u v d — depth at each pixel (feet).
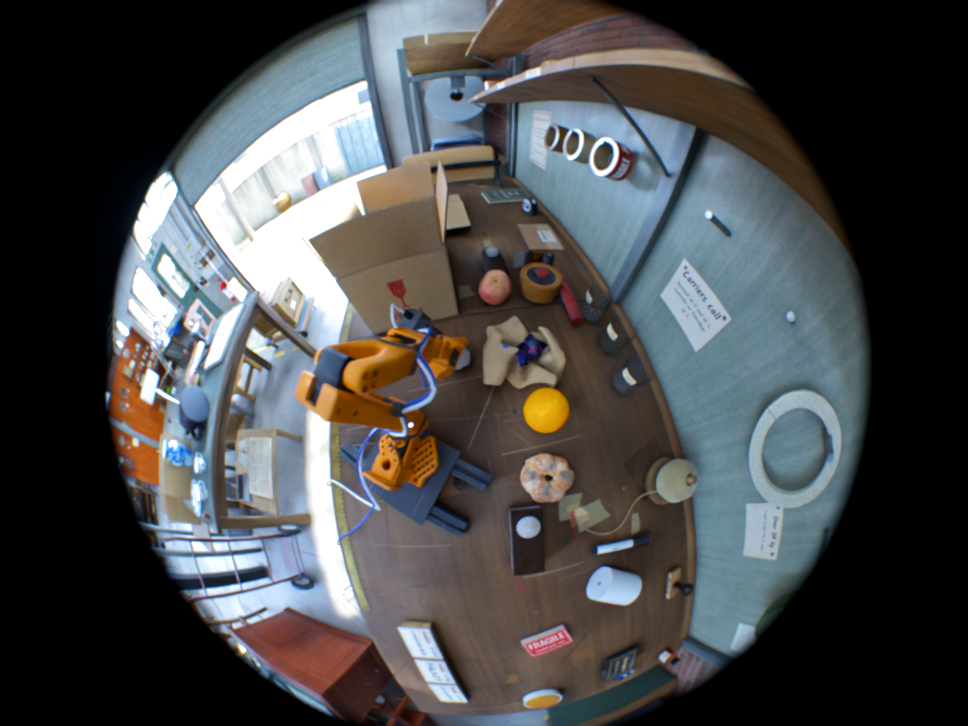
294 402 4.360
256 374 4.748
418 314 1.074
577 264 1.965
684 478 0.825
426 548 0.957
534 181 2.622
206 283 3.899
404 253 1.058
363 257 0.981
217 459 1.369
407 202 0.765
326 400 0.406
